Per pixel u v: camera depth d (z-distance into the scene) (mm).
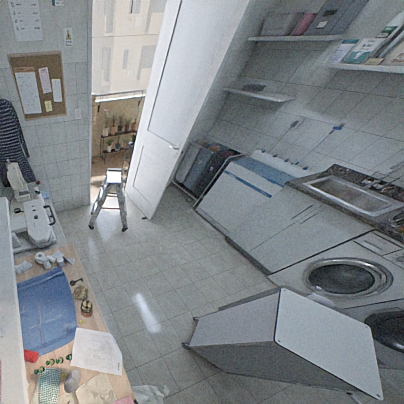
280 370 896
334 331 779
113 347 779
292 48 1564
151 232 2431
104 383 699
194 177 2569
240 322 1062
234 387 1352
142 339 1584
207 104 2122
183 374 1413
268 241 1799
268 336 825
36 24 1220
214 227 2453
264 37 1573
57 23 1248
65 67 1448
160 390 1331
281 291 905
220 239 2309
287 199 1563
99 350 775
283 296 888
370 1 1193
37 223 1189
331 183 1507
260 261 1927
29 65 1364
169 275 1992
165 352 1514
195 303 1778
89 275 2026
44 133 1800
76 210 2792
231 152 2141
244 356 1018
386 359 1315
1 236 574
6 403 310
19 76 1395
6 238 568
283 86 1682
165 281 1946
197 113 1429
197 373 1414
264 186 1764
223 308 1420
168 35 1464
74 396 676
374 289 1251
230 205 2140
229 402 1298
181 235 2377
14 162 1714
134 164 2554
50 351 775
